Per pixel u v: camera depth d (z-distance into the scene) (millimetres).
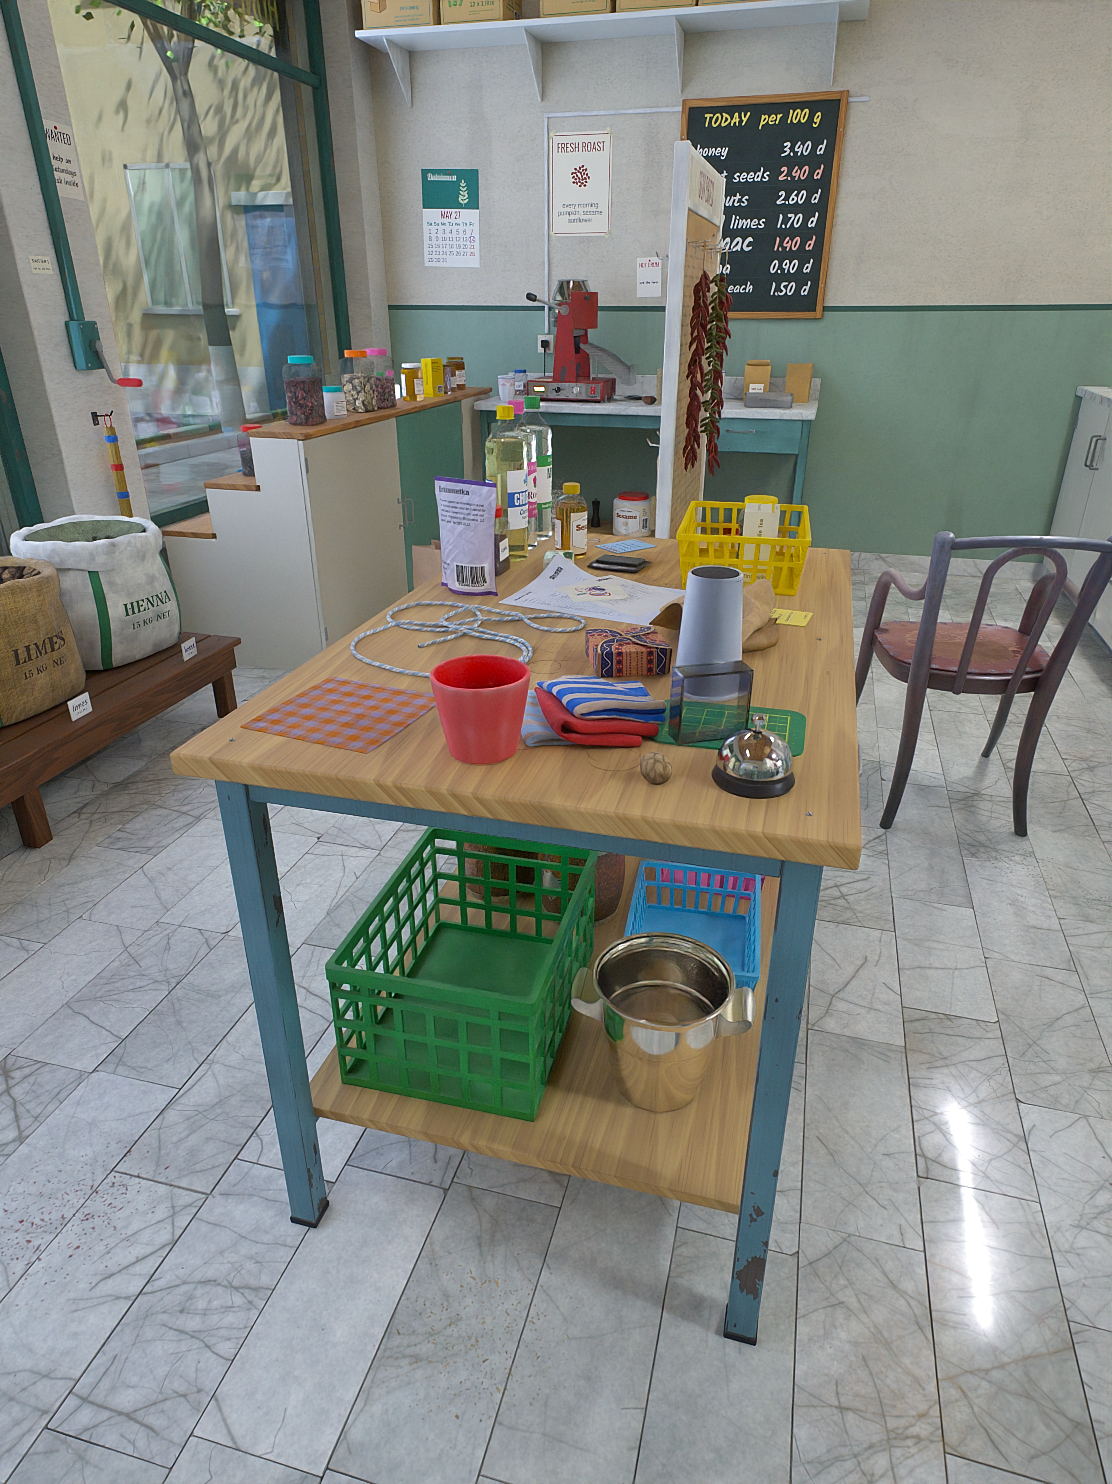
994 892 2197
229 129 9805
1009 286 4185
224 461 8030
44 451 2958
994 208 4082
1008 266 4155
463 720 982
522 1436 1148
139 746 2904
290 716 1132
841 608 1540
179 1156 1517
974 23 3850
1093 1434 1160
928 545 4726
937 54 3919
